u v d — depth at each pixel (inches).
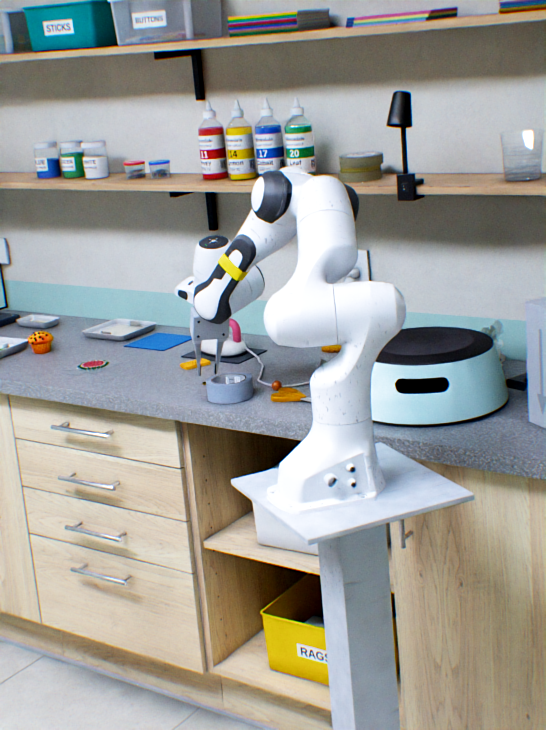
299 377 118.02
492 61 110.84
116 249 145.45
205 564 120.41
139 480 120.99
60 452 127.05
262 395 113.43
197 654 122.74
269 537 116.51
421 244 120.26
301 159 119.62
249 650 125.56
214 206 133.97
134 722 126.79
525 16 99.51
